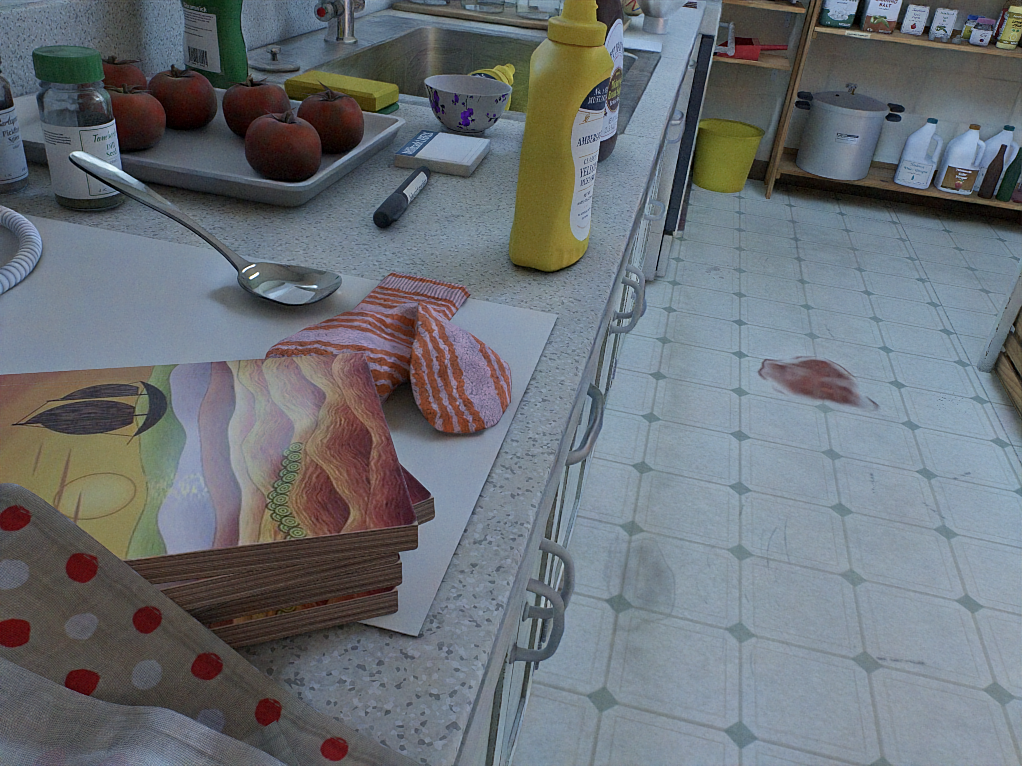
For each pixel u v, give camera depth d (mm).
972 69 3733
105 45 931
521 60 1567
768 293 2964
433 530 374
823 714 1433
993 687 1520
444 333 468
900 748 1389
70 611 265
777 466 2054
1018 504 2014
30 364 458
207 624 304
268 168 724
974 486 2062
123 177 562
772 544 1801
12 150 653
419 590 342
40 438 323
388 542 299
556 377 504
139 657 275
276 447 331
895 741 1400
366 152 807
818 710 1439
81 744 255
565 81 568
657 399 2271
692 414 2223
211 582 283
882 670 1529
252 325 519
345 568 304
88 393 352
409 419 447
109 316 511
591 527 1792
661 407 2238
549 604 1316
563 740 1341
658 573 1691
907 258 3408
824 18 3557
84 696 264
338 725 286
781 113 3981
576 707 1397
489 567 360
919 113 3865
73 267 564
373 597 324
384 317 491
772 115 4014
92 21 904
